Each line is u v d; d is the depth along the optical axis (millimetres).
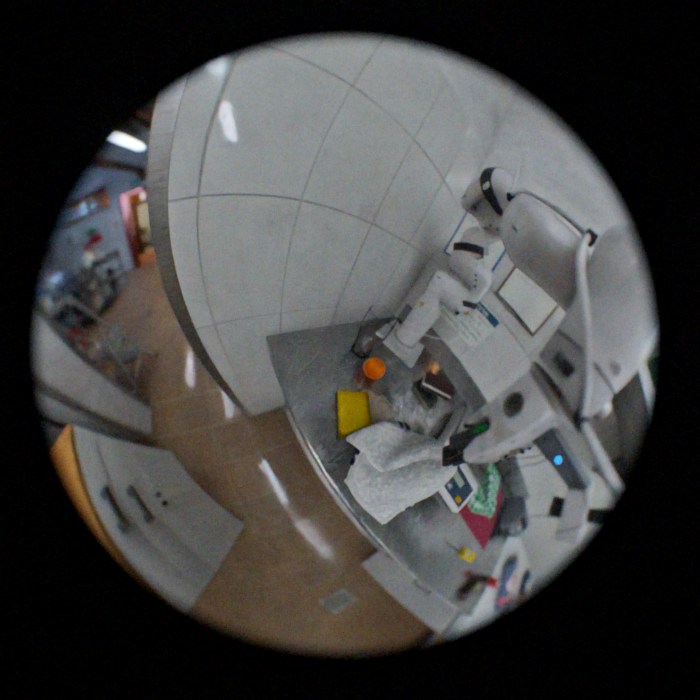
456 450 120
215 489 397
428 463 161
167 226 68
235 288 261
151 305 857
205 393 804
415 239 403
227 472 529
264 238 216
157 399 502
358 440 236
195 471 400
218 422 730
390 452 232
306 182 158
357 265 402
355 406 316
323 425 281
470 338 462
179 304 182
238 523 284
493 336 378
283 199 169
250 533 275
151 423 364
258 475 618
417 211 301
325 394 332
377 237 345
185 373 789
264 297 328
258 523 358
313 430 266
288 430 931
